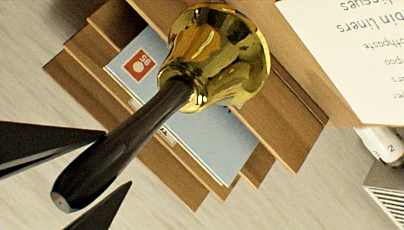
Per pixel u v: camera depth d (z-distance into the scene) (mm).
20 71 414
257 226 506
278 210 526
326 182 573
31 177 398
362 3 245
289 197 538
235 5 351
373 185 547
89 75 415
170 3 329
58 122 421
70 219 407
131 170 447
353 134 617
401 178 519
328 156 585
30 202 393
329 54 301
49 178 406
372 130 508
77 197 145
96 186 151
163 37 323
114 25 348
